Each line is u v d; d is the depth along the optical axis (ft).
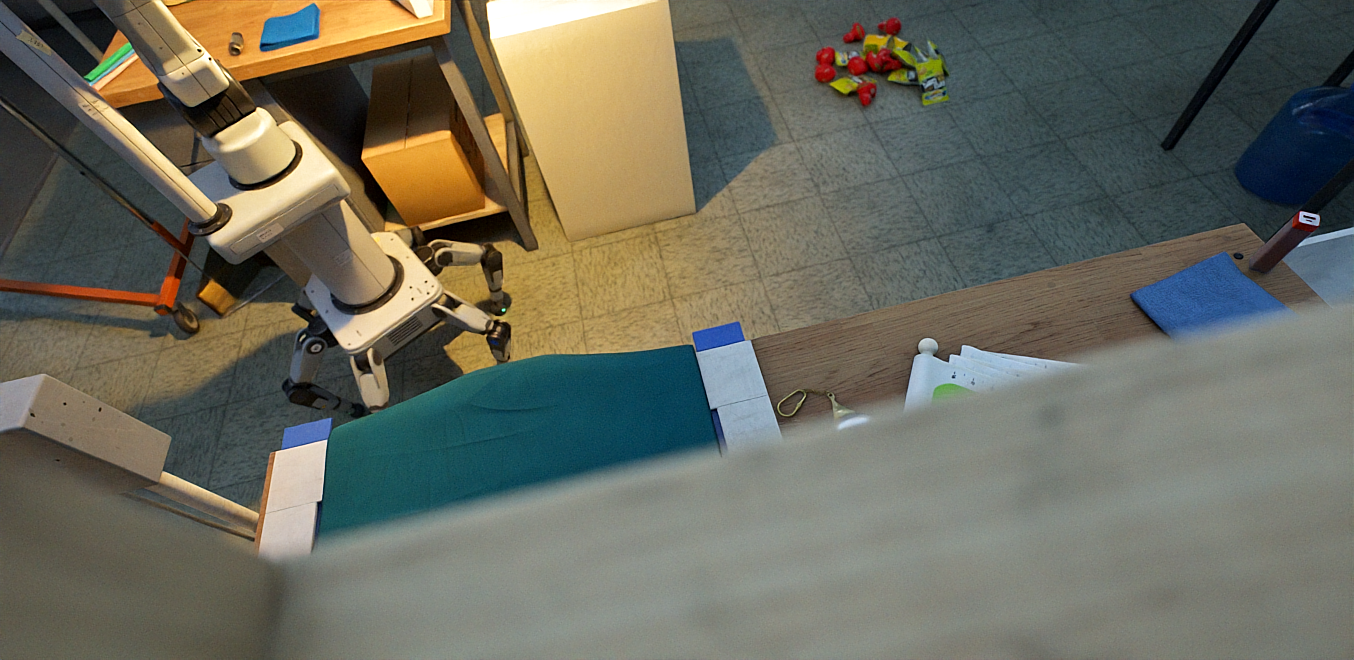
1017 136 7.644
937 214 7.114
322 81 6.352
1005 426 0.320
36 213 9.036
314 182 4.393
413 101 6.645
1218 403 0.314
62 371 7.328
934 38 8.882
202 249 8.219
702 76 8.997
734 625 0.284
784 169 7.779
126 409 6.917
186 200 4.031
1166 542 0.282
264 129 4.242
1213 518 0.286
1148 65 8.071
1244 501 0.288
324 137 6.119
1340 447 0.297
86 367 7.321
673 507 0.317
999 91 8.123
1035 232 6.821
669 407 2.741
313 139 5.890
